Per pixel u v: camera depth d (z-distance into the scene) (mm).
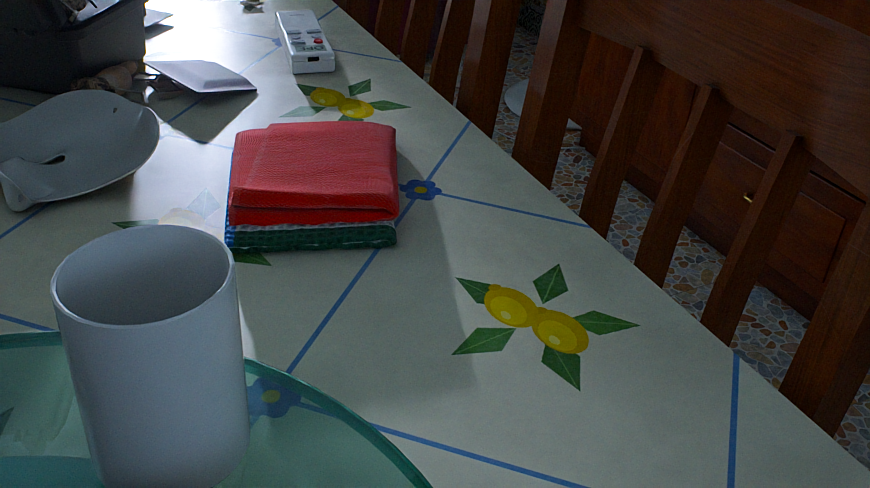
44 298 537
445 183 690
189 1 1046
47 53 764
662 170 2054
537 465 442
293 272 575
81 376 331
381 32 1107
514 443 454
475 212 654
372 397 477
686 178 668
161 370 324
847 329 516
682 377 505
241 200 597
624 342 530
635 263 708
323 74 871
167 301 390
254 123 766
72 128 705
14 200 611
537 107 799
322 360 501
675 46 669
